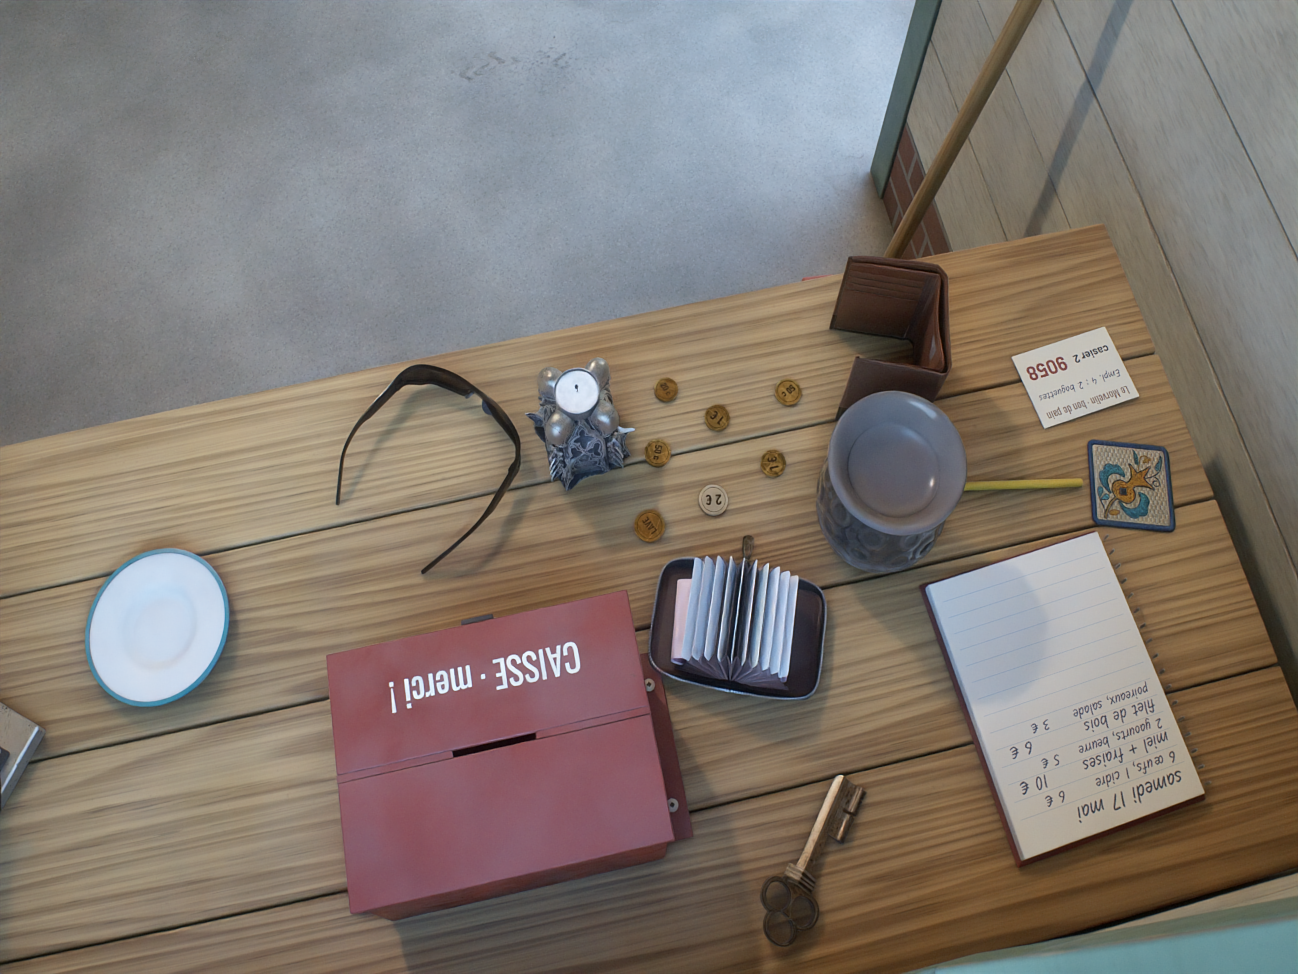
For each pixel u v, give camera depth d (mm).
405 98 2275
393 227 2156
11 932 842
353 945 839
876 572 916
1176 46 1160
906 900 848
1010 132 1583
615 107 2261
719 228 2149
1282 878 813
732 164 2206
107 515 971
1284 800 871
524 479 980
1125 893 847
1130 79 1258
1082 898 847
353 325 2076
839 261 2120
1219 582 940
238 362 2049
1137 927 403
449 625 932
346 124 2251
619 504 971
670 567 945
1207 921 316
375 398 1011
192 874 858
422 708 780
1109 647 906
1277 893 641
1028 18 1294
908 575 945
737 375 1017
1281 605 1143
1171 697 904
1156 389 1009
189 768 889
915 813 872
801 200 2172
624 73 2294
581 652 794
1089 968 384
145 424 1003
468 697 783
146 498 976
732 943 838
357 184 2195
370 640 927
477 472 983
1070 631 912
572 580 946
